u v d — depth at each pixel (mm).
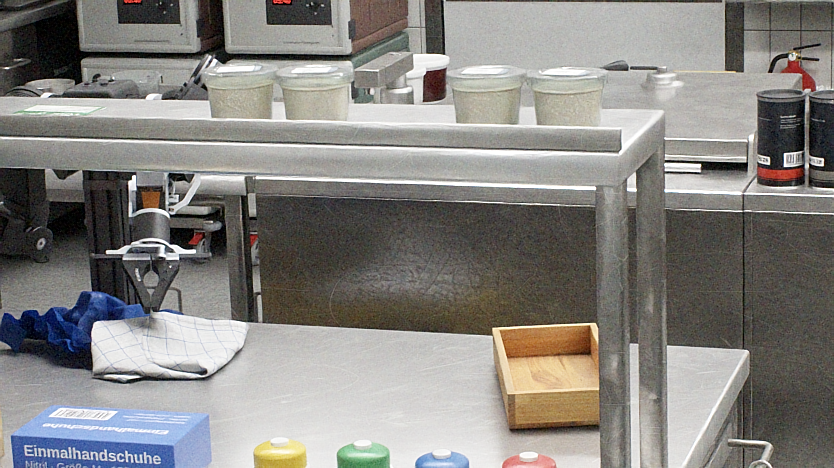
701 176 4195
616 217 2253
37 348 3212
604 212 2255
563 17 7353
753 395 4136
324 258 4349
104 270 3562
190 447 2618
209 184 4389
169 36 7059
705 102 4611
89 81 3544
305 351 3143
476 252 4242
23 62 6965
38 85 4817
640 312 2488
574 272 4188
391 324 4339
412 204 4259
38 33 7510
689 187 4104
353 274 4338
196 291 6916
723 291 4103
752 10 7136
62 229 7842
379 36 7169
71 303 6832
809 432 4119
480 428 2776
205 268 7202
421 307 4309
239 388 2982
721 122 4385
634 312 4170
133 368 3036
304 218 4341
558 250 4187
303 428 2803
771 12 7118
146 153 2405
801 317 4068
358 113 2503
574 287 4196
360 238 4313
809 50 7110
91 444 2596
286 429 2802
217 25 7200
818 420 4108
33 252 3648
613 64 5166
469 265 4254
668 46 7264
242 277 4441
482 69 2405
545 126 2252
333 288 4359
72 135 2428
